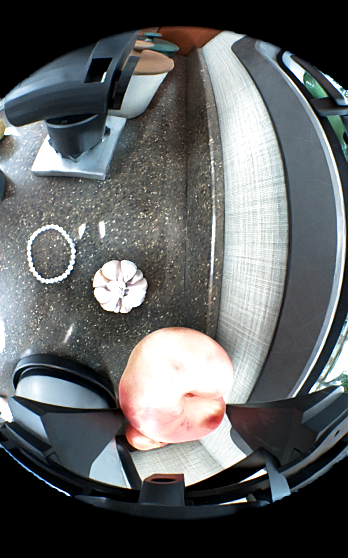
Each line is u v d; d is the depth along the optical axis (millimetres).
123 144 142
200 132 143
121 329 185
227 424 152
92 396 136
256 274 130
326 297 66
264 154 99
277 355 98
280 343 97
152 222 180
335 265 60
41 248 127
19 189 96
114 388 192
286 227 98
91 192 142
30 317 128
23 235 113
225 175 149
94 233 153
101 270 152
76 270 151
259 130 92
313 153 54
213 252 156
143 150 155
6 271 106
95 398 138
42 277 132
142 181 165
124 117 124
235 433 124
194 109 143
